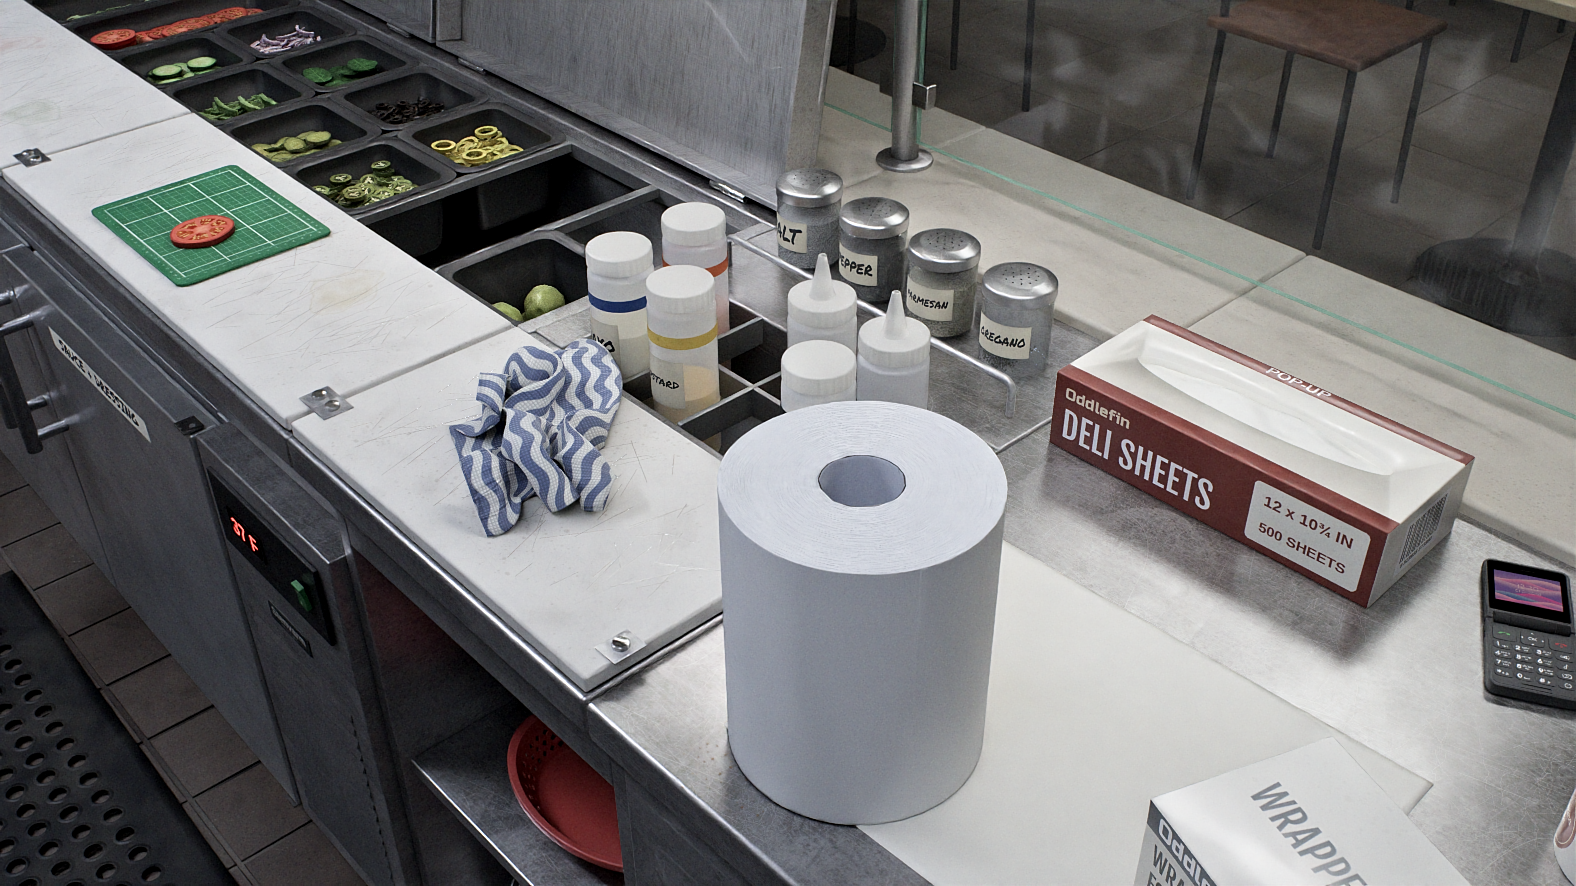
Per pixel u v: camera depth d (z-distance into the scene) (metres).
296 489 1.532
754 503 0.902
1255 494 1.177
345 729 1.633
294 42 2.260
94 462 2.047
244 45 2.169
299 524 1.485
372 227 1.766
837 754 0.937
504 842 1.507
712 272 1.448
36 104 1.924
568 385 1.343
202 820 2.132
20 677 2.368
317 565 1.462
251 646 1.796
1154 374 1.276
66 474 2.239
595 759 1.175
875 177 1.731
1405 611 1.142
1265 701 1.065
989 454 0.940
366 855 1.795
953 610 0.888
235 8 2.382
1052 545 1.209
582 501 1.213
